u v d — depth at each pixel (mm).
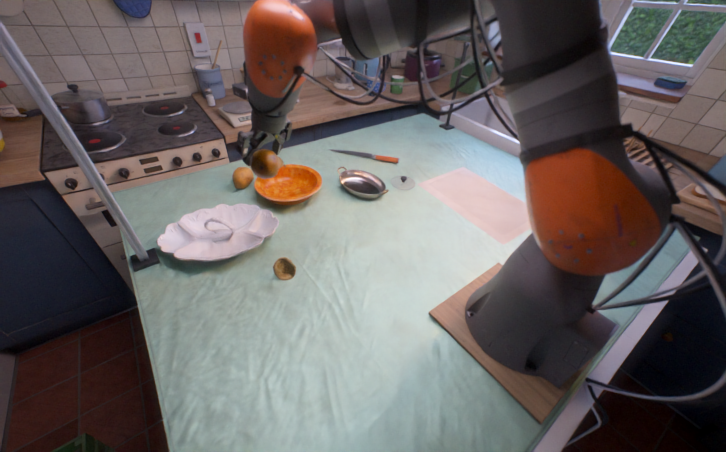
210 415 582
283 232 977
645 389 1520
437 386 643
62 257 1306
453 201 1156
